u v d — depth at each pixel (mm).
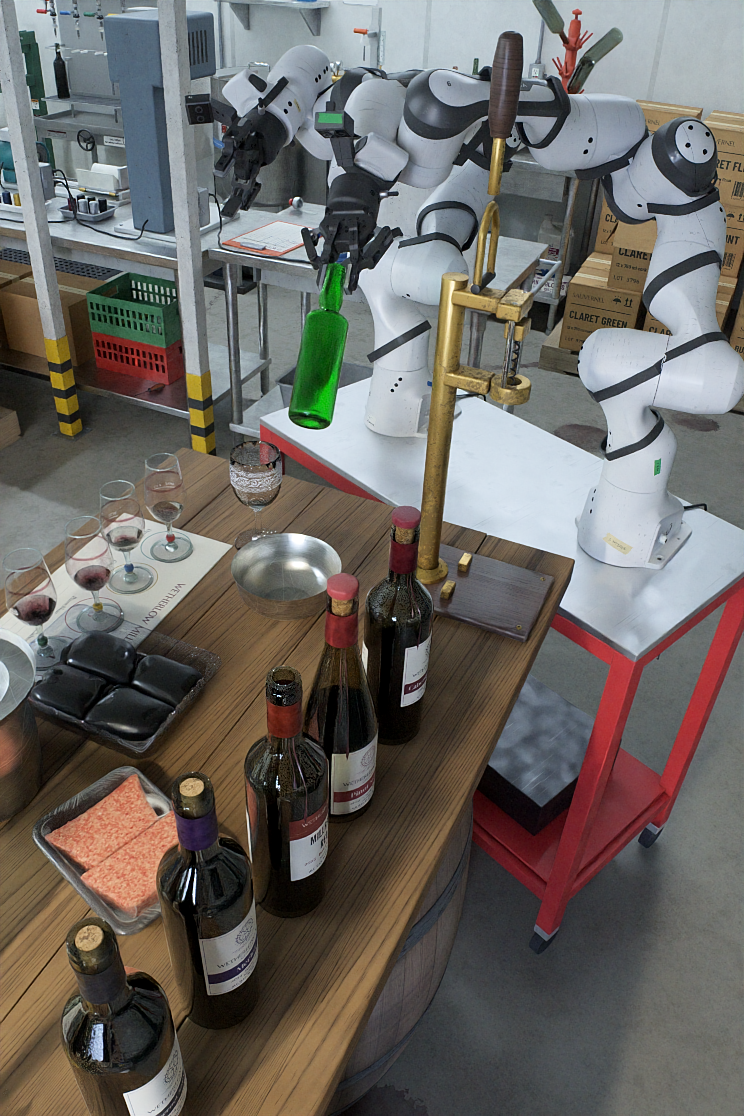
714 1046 1733
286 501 1457
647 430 1399
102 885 859
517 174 4191
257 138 1375
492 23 4468
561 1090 1660
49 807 959
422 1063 1695
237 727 1063
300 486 1495
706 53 4141
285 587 1273
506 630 1204
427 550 1262
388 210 2608
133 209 3106
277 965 827
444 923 1306
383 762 1029
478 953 1883
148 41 2736
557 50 4410
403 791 997
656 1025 1766
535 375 4189
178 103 2578
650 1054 1718
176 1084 634
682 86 4262
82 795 944
